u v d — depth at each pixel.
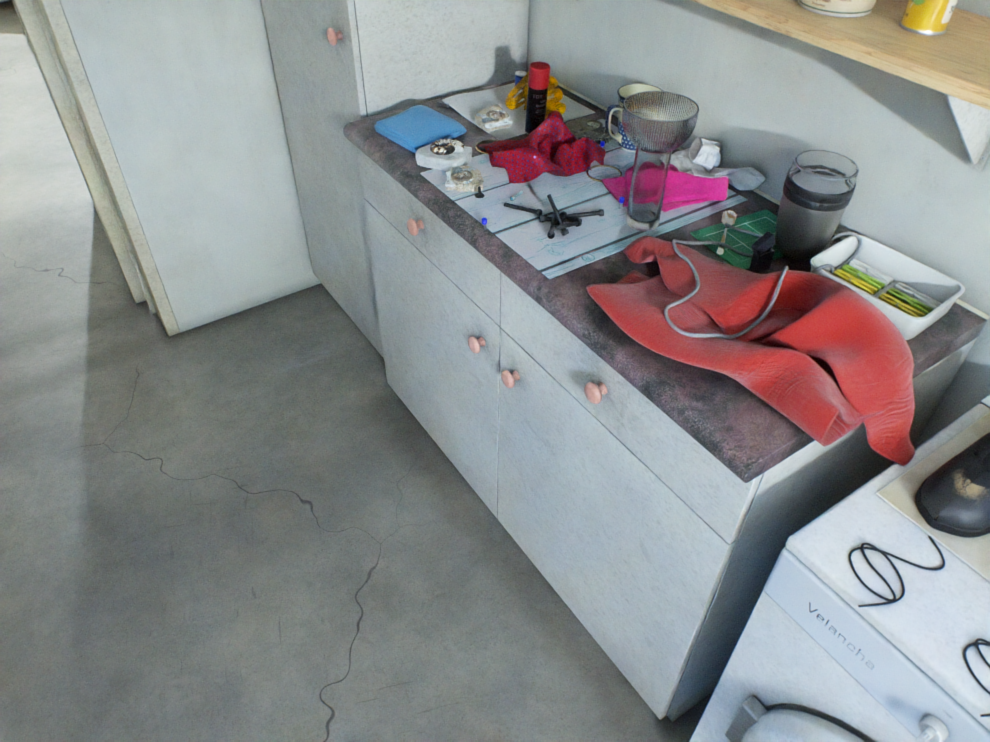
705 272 1.177
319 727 1.560
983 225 1.102
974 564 0.875
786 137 1.336
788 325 1.024
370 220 1.817
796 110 1.298
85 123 2.066
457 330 1.616
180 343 2.479
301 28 1.837
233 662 1.664
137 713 1.579
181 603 1.772
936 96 1.089
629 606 1.416
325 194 2.177
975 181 1.088
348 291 2.353
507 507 1.767
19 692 1.610
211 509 1.977
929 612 0.832
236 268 2.500
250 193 2.371
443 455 2.119
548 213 1.370
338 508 1.981
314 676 1.641
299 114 2.102
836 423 0.974
